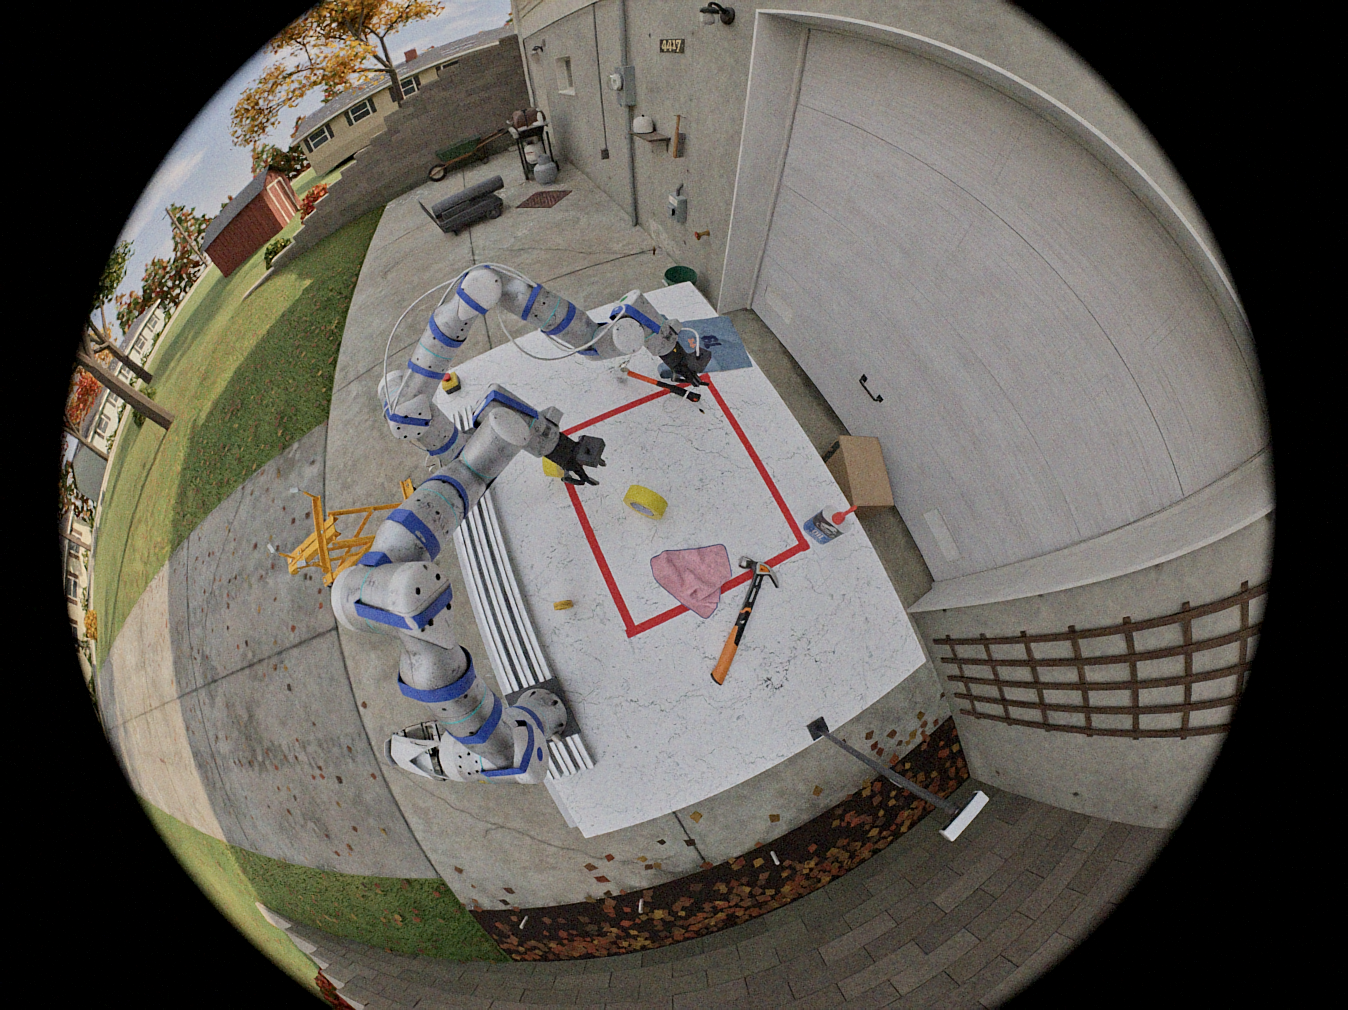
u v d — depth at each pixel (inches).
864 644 38.46
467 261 110.21
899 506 73.81
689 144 60.36
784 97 36.81
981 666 47.48
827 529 38.77
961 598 51.89
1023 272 25.40
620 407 49.44
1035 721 33.19
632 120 72.02
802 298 73.89
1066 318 22.46
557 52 72.48
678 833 52.28
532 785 55.39
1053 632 30.53
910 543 72.60
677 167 70.82
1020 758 35.68
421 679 14.22
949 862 31.30
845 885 41.94
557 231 114.36
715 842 51.32
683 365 40.67
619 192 112.86
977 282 33.49
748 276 84.70
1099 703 19.85
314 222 127.01
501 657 36.87
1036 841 19.26
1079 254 15.70
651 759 34.32
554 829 51.83
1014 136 12.66
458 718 15.75
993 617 43.28
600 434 47.99
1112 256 11.06
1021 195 18.40
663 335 36.61
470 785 54.20
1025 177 15.94
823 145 41.15
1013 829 26.76
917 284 44.22
